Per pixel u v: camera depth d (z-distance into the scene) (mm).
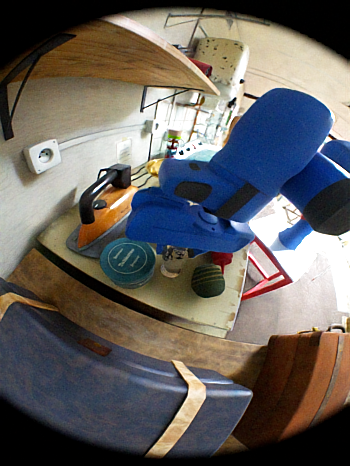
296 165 95
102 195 346
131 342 220
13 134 114
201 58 279
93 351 119
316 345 129
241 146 107
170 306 273
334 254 1880
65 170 304
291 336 203
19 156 159
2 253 198
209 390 91
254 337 896
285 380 116
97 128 307
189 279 322
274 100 66
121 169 315
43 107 129
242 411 58
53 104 143
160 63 106
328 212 107
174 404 71
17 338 74
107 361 109
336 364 83
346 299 1228
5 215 187
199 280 275
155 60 93
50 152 213
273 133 82
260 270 1219
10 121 80
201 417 55
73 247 302
